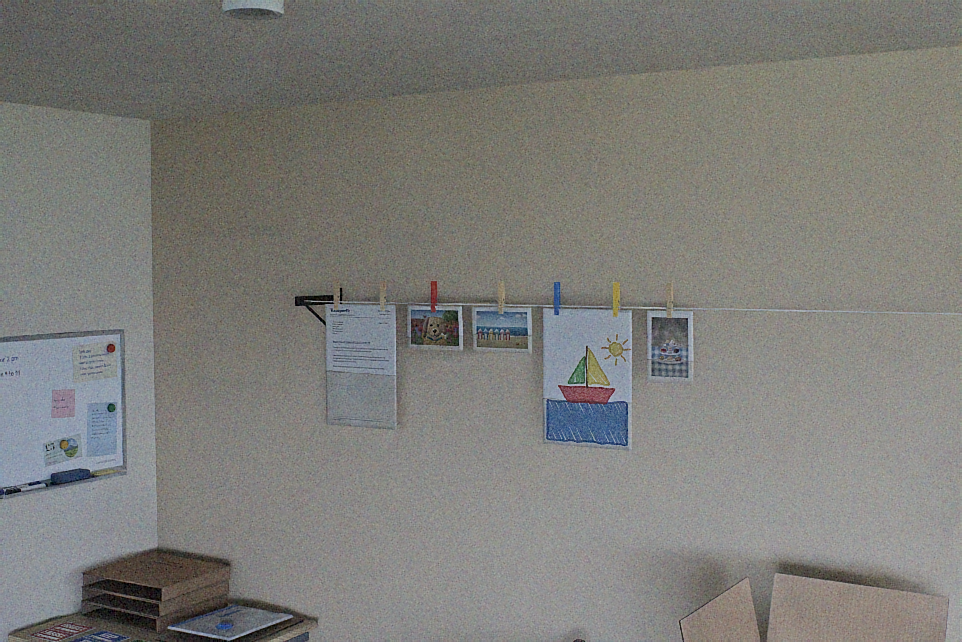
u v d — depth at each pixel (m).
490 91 2.755
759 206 2.428
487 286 2.782
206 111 3.164
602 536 2.651
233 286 3.209
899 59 2.267
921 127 2.251
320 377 3.062
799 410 2.402
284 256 3.108
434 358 2.871
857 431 2.341
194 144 3.264
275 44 2.193
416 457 2.912
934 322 2.255
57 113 3.073
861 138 2.312
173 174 3.312
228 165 3.200
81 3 1.827
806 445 2.397
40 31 2.045
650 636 2.599
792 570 2.423
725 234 2.469
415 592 2.931
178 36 2.106
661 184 2.540
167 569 3.115
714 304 2.489
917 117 2.254
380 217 2.938
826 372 2.369
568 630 2.707
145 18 1.946
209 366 3.270
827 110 2.345
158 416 3.386
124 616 3.082
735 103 2.445
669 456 2.557
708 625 2.028
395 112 2.900
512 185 2.735
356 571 3.027
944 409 2.252
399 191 2.904
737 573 2.486
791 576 2.221
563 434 2.523
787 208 2.397
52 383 3.068
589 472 2.662
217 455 3.269
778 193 2.405
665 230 2.540
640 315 2.579
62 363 3.094
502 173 2.748
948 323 2.241
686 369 2.373
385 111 2.916
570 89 2.645
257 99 2.937
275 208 3.118
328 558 3.074
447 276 2.840
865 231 2.316
